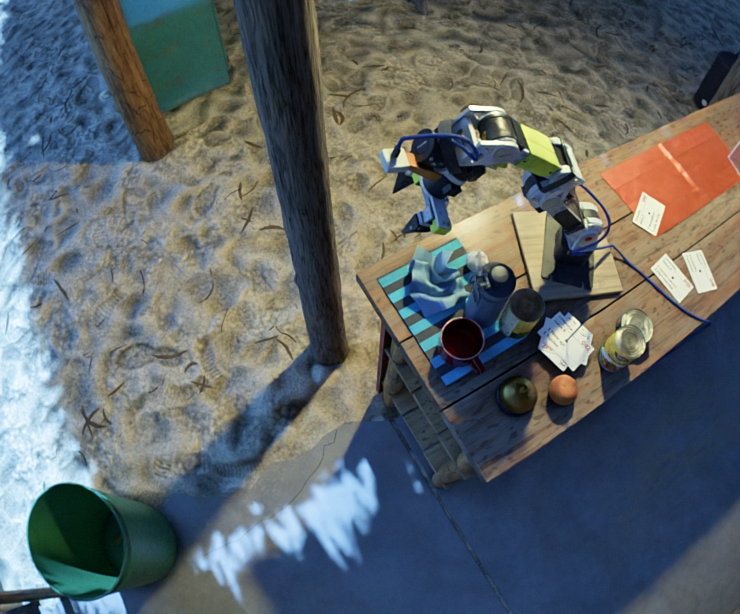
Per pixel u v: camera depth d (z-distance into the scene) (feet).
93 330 7.180
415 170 2.712
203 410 6.792
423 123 8.603
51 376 6.903
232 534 6.177
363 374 6.976
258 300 7.371
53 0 10.799
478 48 9.403
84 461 6.457
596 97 9.018
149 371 6.978
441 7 9.938
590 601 5.797
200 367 7.013
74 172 8.315
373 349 7.107
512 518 6.273
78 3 5.061
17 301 7.355
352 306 7.343
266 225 7.830
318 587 5.946
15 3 11.040
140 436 6.641
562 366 3.615
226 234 7.762
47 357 7.023
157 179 8.153
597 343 3.755
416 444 6.646
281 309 7.322
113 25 5.583
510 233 4.093
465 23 9.721
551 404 3.586
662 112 8.991
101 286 7.445
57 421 6.652
